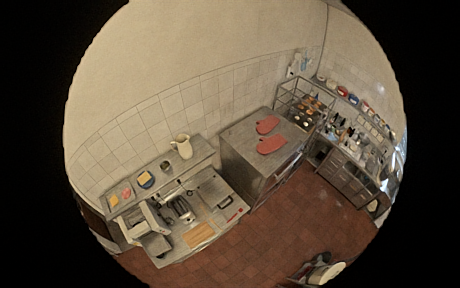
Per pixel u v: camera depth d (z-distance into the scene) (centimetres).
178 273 151.8
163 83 84.0
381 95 147.9
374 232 150.6
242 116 162.7
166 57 74.8
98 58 43.5
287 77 171.9
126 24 43.8
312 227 205.1
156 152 110.9
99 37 33.6
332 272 75.3
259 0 82.7
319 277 82.3
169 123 104.8
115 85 62.0
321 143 298.1
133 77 67.8
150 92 81.3
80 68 33.7
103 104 61.6
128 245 165.5
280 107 213.7
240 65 117.0
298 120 182.3
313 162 268.3
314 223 209.4
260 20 98.0
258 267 167.6
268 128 148.6
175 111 102.6
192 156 117.2
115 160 85.7
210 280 150.0
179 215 124.1
